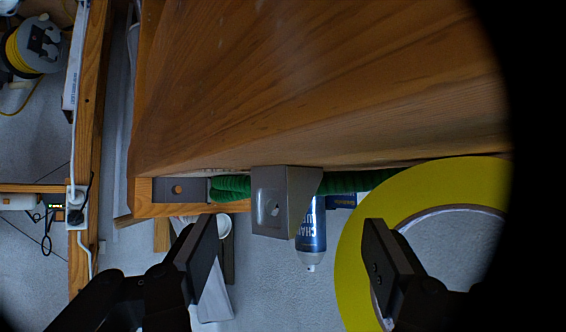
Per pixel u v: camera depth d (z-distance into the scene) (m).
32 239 0.954
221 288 1.058
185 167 0.161
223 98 0.080
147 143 0.263
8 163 0.960
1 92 0.974
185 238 0.110
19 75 0.854
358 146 0.068
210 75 0.093
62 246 1.015
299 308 0.731
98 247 1.050
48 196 0.679
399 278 0.073
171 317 0.061
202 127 0.098
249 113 0.064
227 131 0.076
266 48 0.058
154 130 0.220
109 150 1.154
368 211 0.121
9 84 0.813
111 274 0.082
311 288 0.694
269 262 0.896
